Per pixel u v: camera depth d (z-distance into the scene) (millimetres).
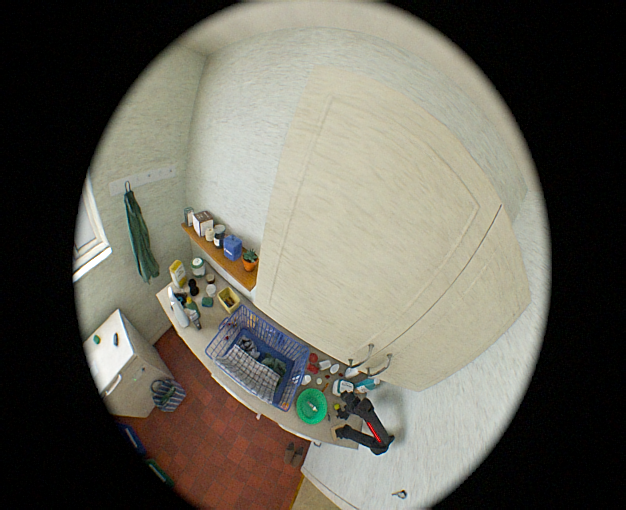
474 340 227
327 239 292
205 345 680
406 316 301
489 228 129
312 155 226
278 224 321
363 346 402
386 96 127
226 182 681
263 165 569
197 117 504
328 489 342
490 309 173
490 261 145
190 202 901
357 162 205
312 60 262
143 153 316
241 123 486
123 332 321
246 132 506
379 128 162
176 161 624
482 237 145
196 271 927
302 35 183
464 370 284
